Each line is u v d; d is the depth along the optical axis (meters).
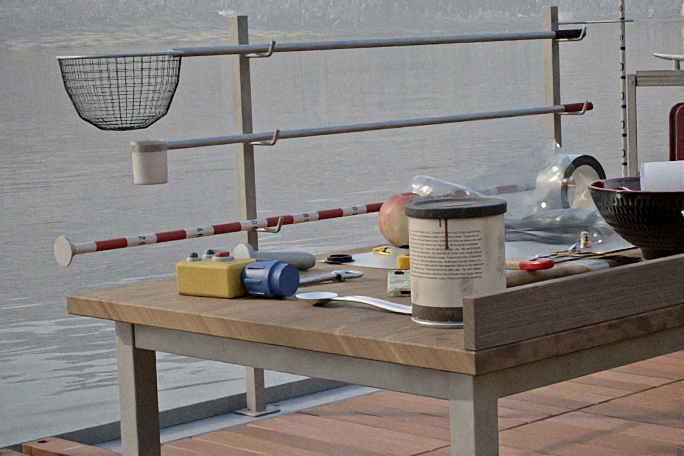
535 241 2.365
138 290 2.093
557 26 5.939
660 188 2.192
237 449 4.665
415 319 1.768
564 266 2.029
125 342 2.074
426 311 1.749
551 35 5.815
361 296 1.886
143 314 1.975
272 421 4.987
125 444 2.096
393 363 1.691
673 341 1.897
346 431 4.826
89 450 4.343
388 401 5.190
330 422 4.945
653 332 1.800
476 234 1.728
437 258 1.733
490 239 1.737
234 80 4.992
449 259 1.729
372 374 1.775
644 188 2.197
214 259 2.020
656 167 2.209
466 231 1.725
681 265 1.826
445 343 1.657
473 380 1.670
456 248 1.727
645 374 5.432
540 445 4.569
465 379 1.677
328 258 2.264
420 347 1.660
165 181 4.681
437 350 1.644
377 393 5.311
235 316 1.868
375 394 5.298
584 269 2.029
